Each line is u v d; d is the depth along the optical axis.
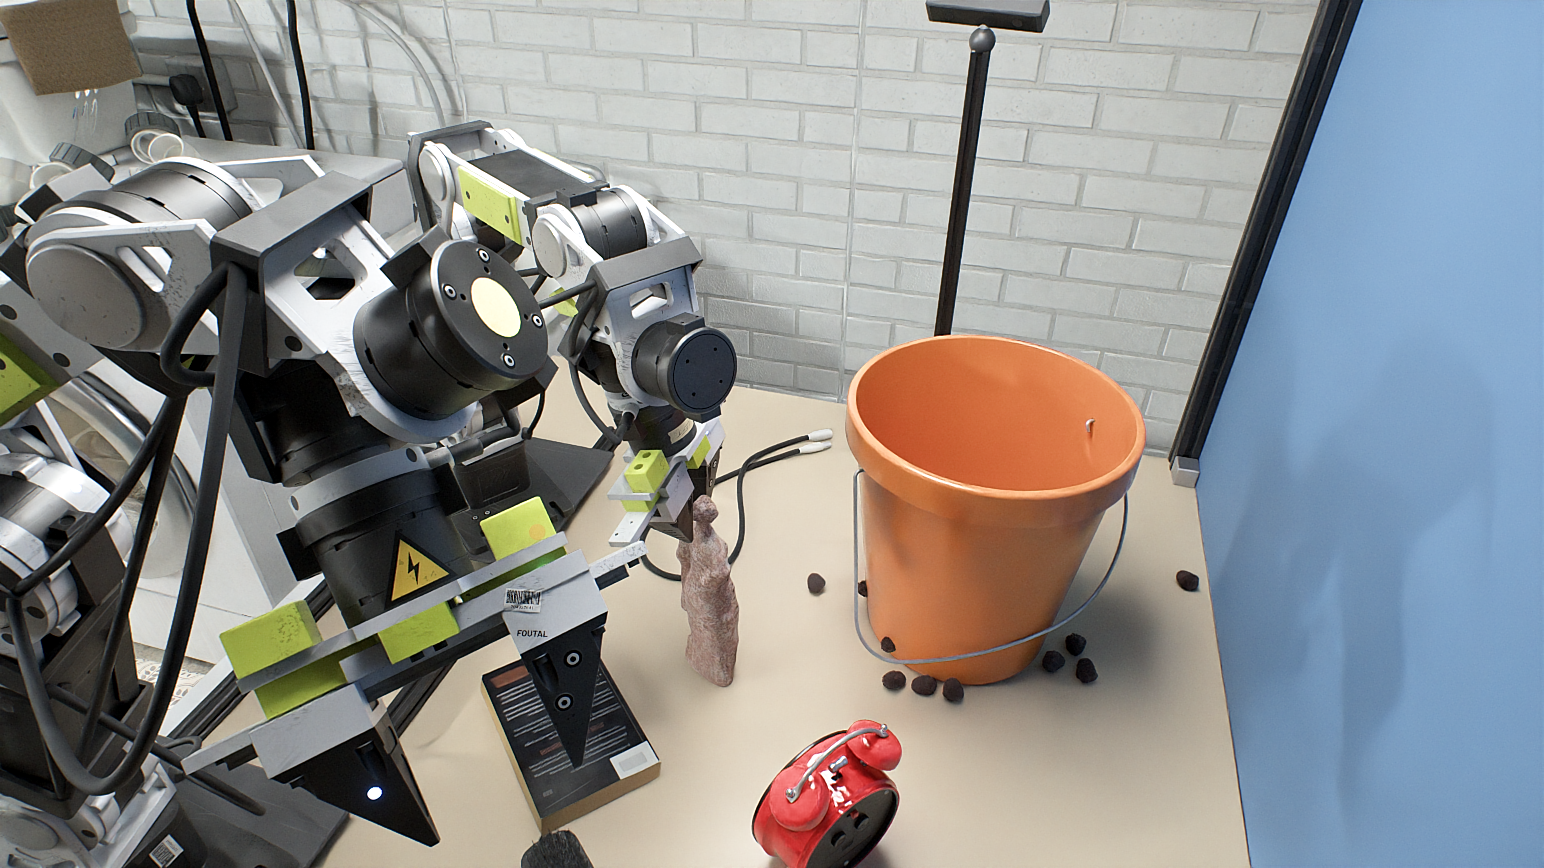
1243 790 0.781
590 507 1.103
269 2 2.020
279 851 0.701
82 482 0.476
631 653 0.913
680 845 0.744
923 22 1.658
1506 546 0.466
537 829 0.755
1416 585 0.550
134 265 0.319
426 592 0.371
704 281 2.103
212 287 0.302
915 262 1.931
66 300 0.325
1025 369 0.897
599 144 1.983
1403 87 0.706
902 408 0.915
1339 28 0.855
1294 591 0.745
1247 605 0.858
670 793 0.784
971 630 0.817
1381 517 0.612
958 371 0.915
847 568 1.016
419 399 0.352
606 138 1.970
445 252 0.341
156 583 1.871
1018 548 0.739
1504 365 0.497
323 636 0.930
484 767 0.804
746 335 2.154
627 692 0.873
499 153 0.738
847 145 1.828
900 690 0.876
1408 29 0.717
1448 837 0.471
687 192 1.987
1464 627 0.490
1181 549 1.045
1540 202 0.491
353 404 0.346
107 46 1.841
